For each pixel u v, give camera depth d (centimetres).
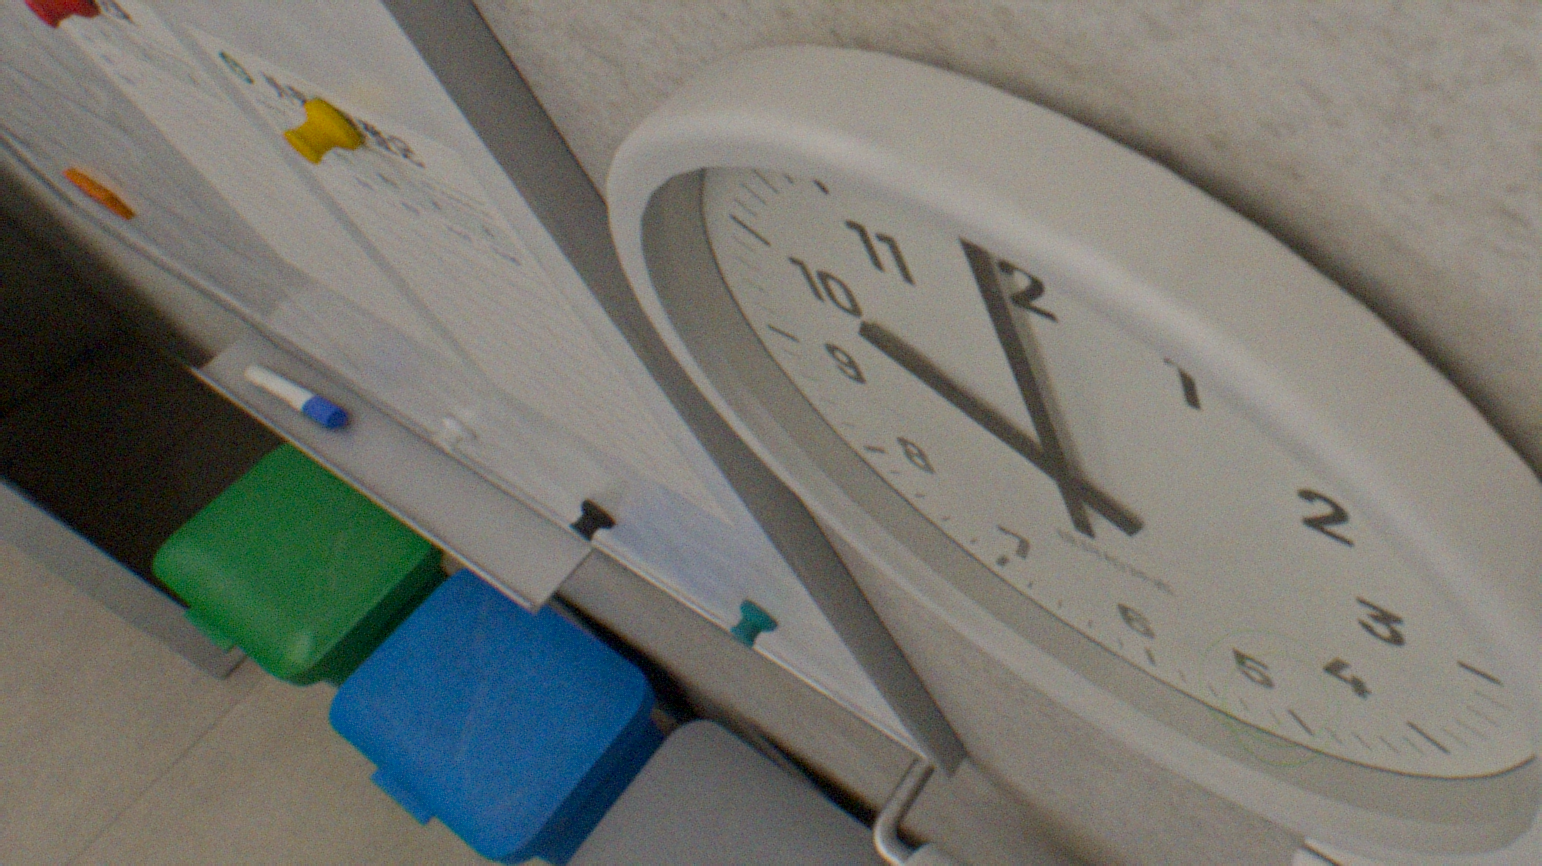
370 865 172.8
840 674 81.0
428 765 135.3
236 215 85.0
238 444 229.3
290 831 177.3
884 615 69.9
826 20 30.4
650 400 58.7
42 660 201.0
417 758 136.0
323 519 159.5
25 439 235.3
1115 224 22.6
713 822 127.7
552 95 43.3
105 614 206.0
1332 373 22.2
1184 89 24.9
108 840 178.9
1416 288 25.3
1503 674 24.1
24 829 181.3
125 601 180.2
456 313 68.5
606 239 48.2
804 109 25.1
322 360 112.8
